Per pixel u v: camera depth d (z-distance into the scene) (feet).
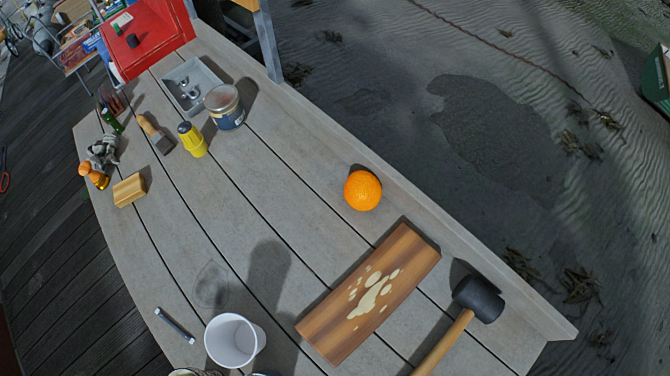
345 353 1.533
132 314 4.029
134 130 2.458
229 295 1.752
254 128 2.410
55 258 4.408
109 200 2.085
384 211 2.035
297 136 2.360
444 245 1.850
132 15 3.776
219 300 1.733
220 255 1.888
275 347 1.594
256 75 2.450
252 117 2.471
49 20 6.419
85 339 3.671
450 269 1.818
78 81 7.273
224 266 1.849
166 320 1.621
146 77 2.840
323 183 2.149
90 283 4.230
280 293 1.765
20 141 6.140
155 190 2.135
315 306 1.682
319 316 1.647
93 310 3.977
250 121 2.449
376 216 2.018
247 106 2.536
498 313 1.481
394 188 1.883
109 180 2.183
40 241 4.568
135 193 2.027
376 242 1.927
